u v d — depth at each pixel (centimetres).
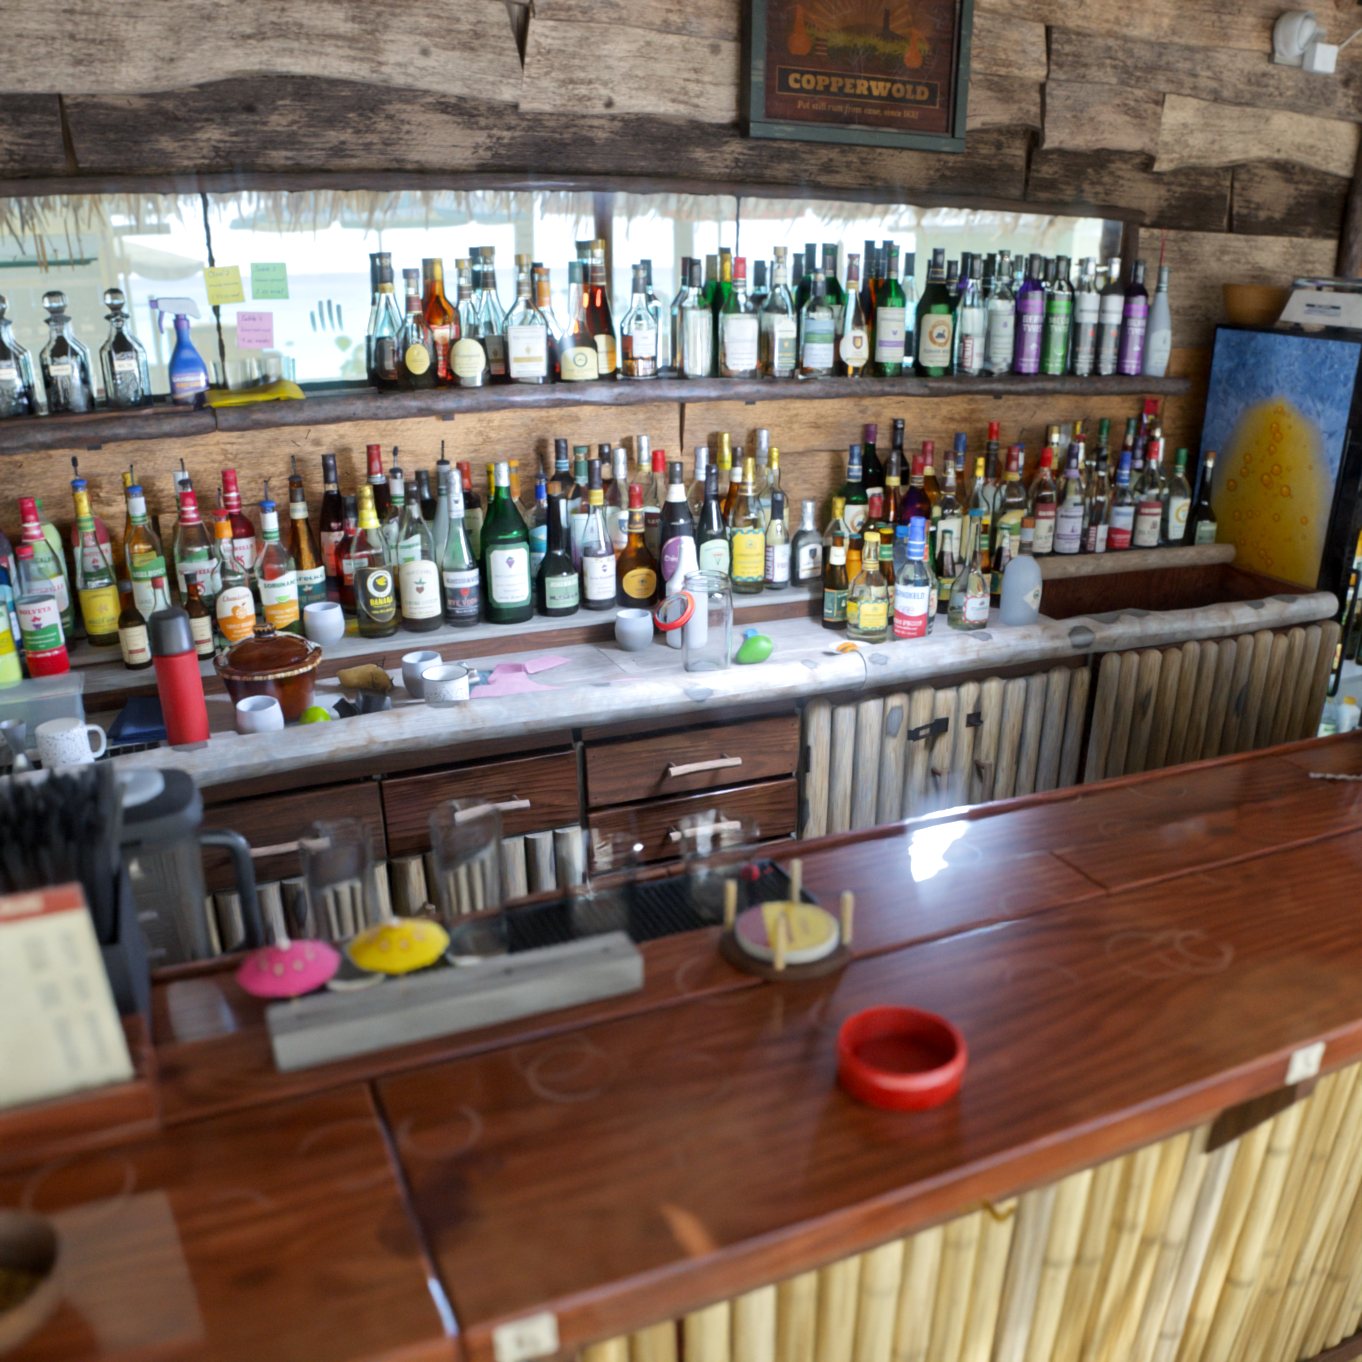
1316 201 358.0
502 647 267.3
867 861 140.3
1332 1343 163.1
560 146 261.8
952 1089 94.3
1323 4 329.4
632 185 266.6
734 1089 95.7
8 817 92.2
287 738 209.3
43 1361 69.3
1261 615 303.8
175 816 111.4
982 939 117.0
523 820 241.1
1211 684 303.3
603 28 253.8
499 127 255.1
